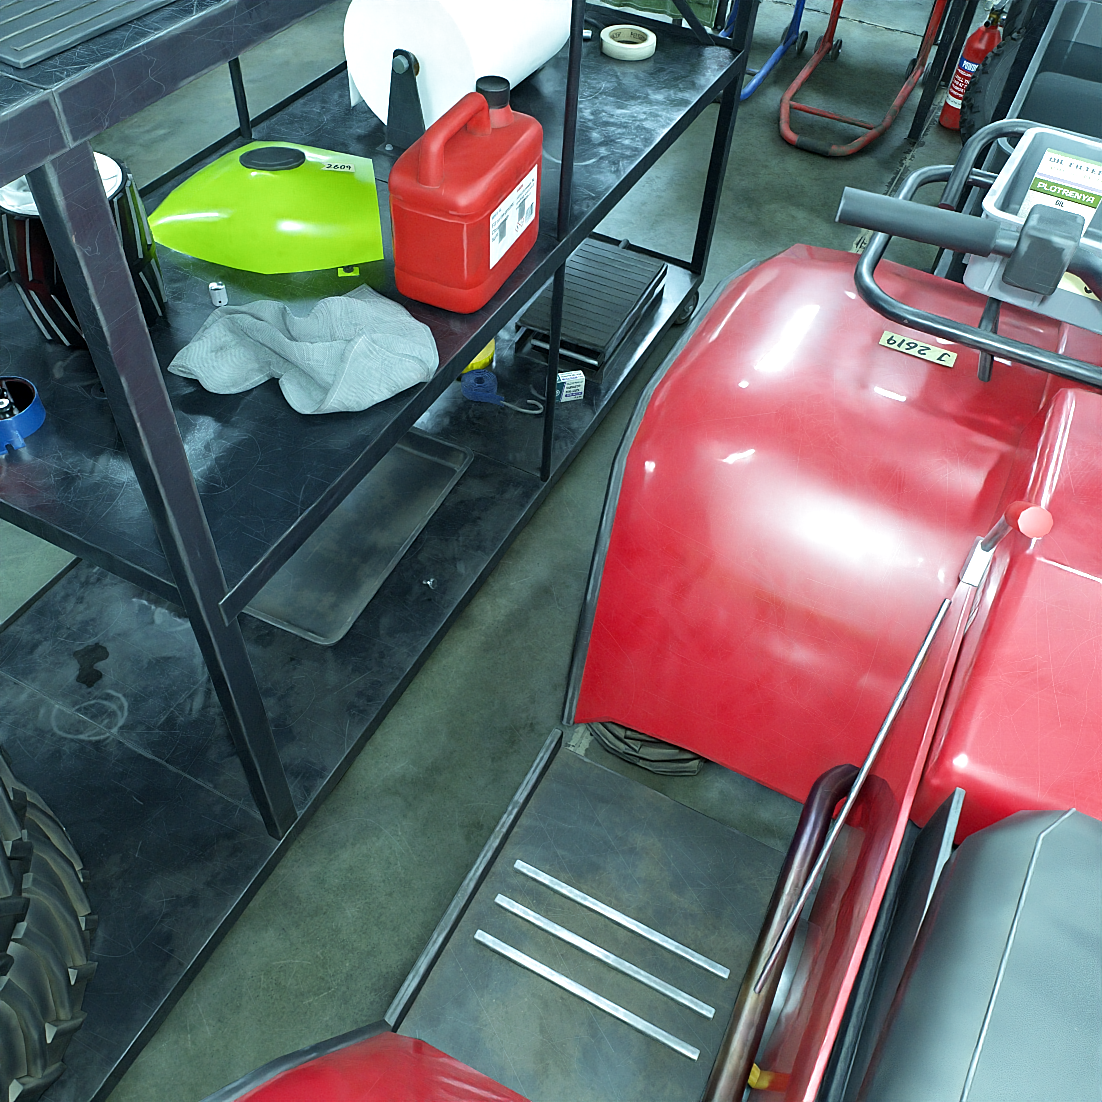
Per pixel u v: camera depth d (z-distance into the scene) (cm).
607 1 218.2
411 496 187.2
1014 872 66.0
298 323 125.3
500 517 185.2
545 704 176.5
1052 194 112.4
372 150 167.9
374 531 181.0
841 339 121.3
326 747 152.0
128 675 158.6
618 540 120.5
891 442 110.2
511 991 116.7
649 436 118.4
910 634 107.9
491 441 198.7
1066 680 79.4
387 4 153.5
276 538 110.3
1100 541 85.3
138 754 149.6
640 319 222.6
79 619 165.3
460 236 128.9
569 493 211.1
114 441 119.0
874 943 84.4
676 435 115.1
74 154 66.0
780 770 117.9
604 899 124.5
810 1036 78.0
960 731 79.2
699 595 115.4
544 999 116.3
